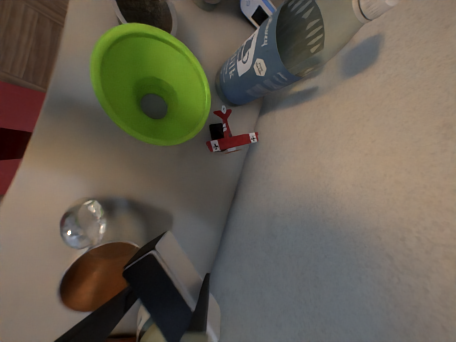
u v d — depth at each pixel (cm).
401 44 23.4
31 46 88.3
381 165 20.9
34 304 27.6
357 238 20.8
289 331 24.7
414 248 17.5
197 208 37.3
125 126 21.1
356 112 24.9
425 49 21.5
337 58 30.2
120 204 30.5
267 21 22.4
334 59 30.6
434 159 18.1
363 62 26.4
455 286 15.8
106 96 20.7
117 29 20.0
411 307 17.1
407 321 17.1
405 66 22.3
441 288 16.2
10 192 25.0
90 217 28.9
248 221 37.1
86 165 27.8
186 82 26.5
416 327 16.7
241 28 37.4
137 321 31.7
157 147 32.2
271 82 25.3
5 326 26.8
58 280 28.3
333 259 22.2
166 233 15.8
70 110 26.4
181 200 35.4
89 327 10.8
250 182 40.2
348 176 23.3
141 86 27.2
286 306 25.8
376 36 26.2
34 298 27.5
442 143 18.1
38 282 27.4
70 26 25.8
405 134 20.2
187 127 26.3
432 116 19.1
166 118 30.6
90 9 26.6
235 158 40.4
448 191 17.0
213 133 36.3
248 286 32.5
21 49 87.2
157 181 32.9
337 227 22.7
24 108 87.8
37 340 28.4
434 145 18.4
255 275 31.7
